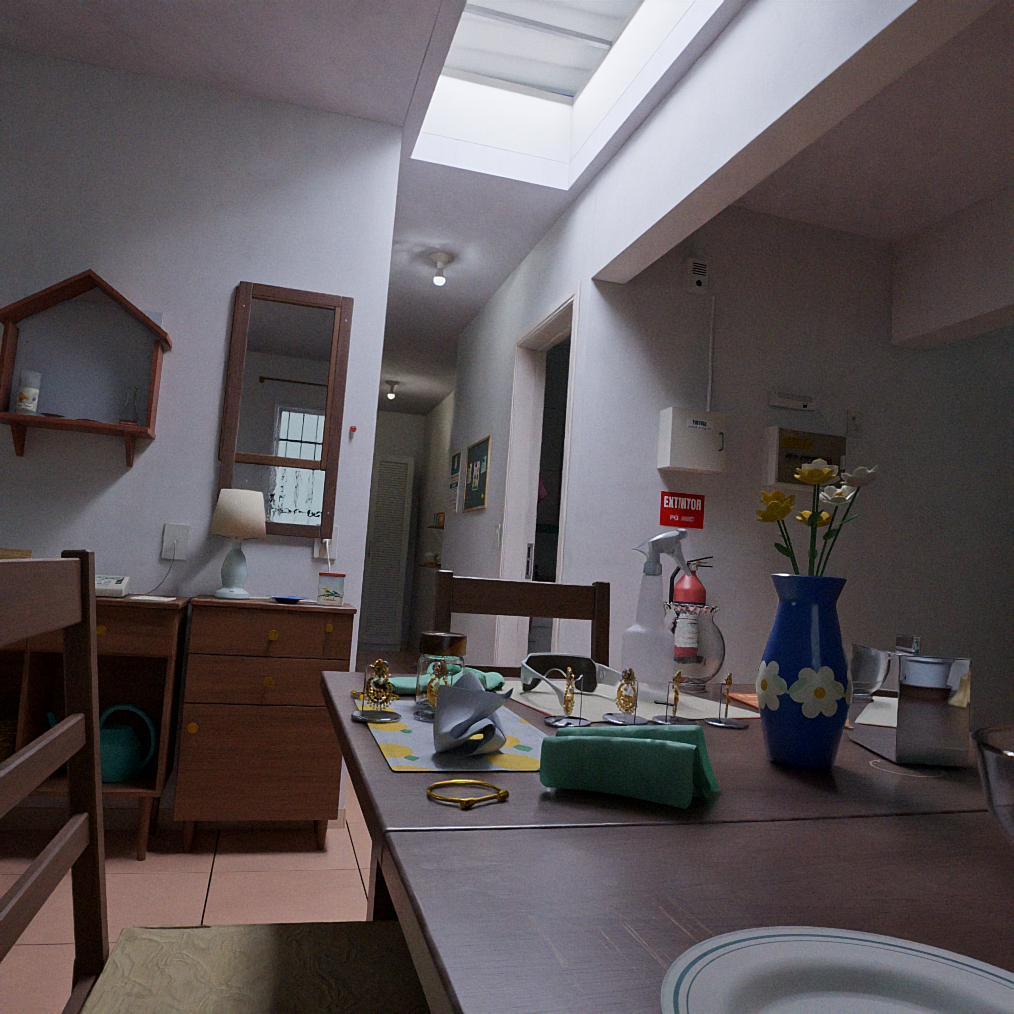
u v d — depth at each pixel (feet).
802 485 11.008
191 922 6.509
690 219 8.660
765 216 11.489
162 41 8.413
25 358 8.484
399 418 29.266
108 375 8.713
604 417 10.568
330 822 9.101
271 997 2.805
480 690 2.708
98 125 8.875
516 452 13.556
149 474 8.814
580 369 10.698
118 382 8.738
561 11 9.982
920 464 12.001
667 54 8.378
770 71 6.793
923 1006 1.151
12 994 5.198
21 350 8.478
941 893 1.664
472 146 10.897
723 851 1.864
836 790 2.500
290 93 9.286
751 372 11.251
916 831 2.104
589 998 1.168
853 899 1.610
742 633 10.952
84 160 8.812
